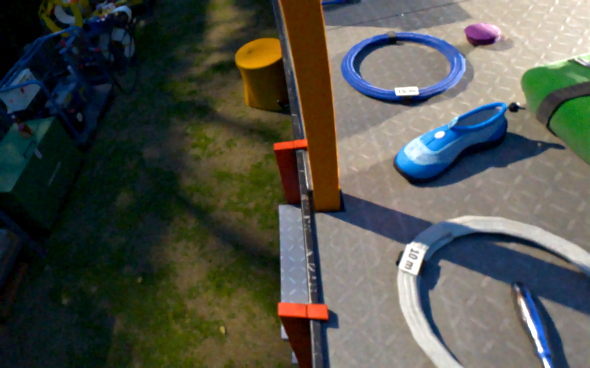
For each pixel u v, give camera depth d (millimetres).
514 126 574
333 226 621
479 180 540
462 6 887
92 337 1565
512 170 521
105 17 3365
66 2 3435
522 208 472
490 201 506
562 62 534
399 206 584
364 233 580
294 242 845
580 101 464
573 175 463
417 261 479
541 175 490
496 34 715
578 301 359
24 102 2751
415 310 437
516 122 577
